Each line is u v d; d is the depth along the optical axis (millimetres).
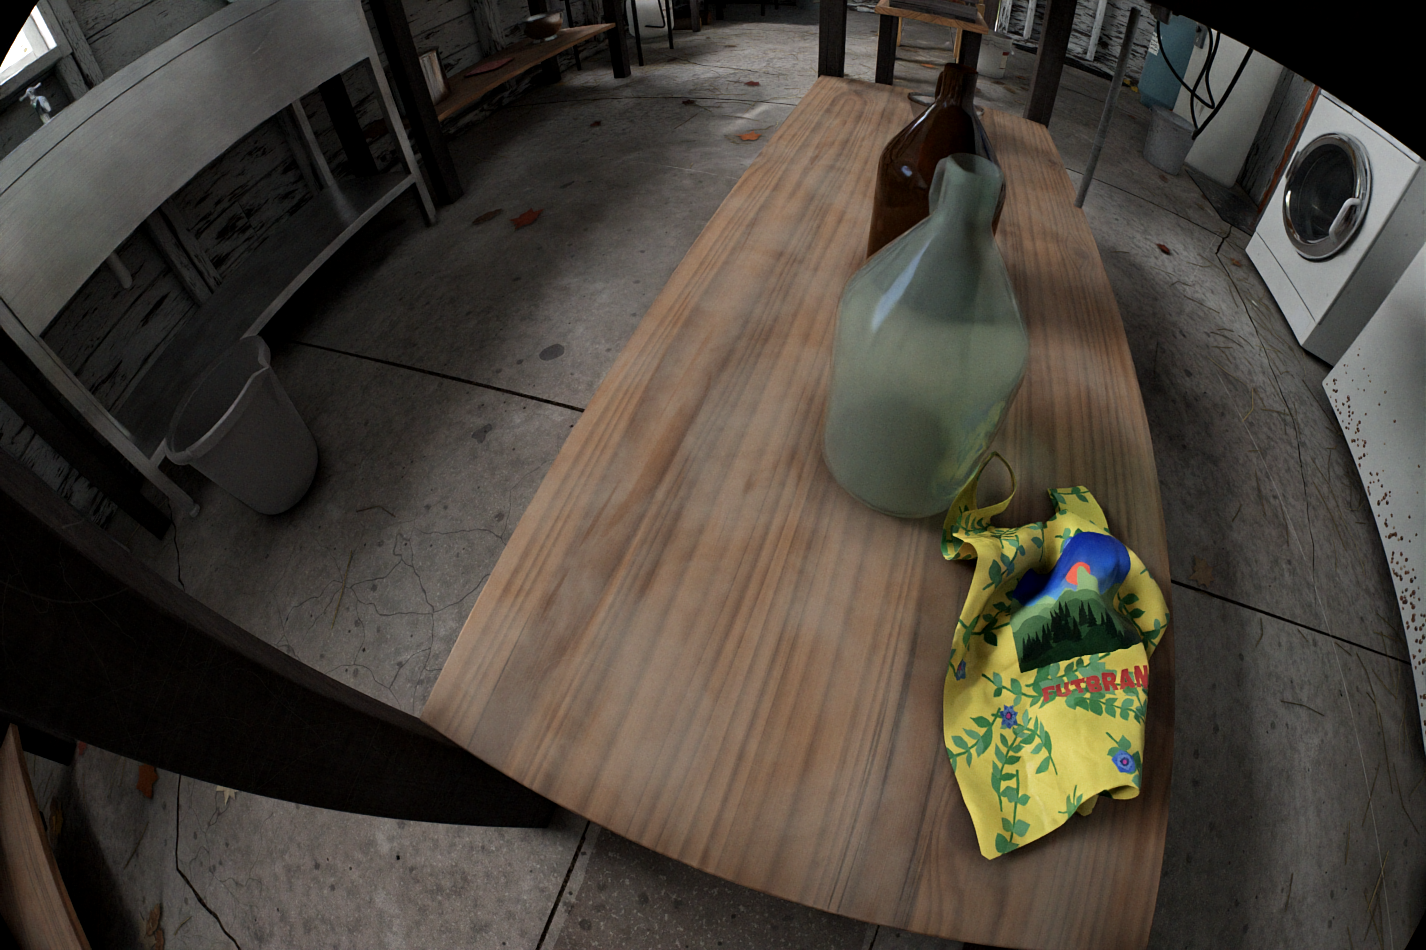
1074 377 555
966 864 309
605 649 425
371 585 781
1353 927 257
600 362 1015
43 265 389
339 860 536
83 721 92
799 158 889
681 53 2448
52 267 409
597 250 1245
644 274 1167
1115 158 1642
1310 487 723
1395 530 531
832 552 458
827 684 397
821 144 927
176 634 139
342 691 281
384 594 771
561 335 1072
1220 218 1425
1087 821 307
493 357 1056
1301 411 844
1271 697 527
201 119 614
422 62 1289
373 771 274
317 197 1388
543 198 1457
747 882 321
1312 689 508
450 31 1740
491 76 1558
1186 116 1593
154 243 933
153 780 554
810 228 741
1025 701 367
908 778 351
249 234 1284
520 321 1114
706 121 1719
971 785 335
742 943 494
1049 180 862
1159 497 456
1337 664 512
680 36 2774
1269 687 537
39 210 345
